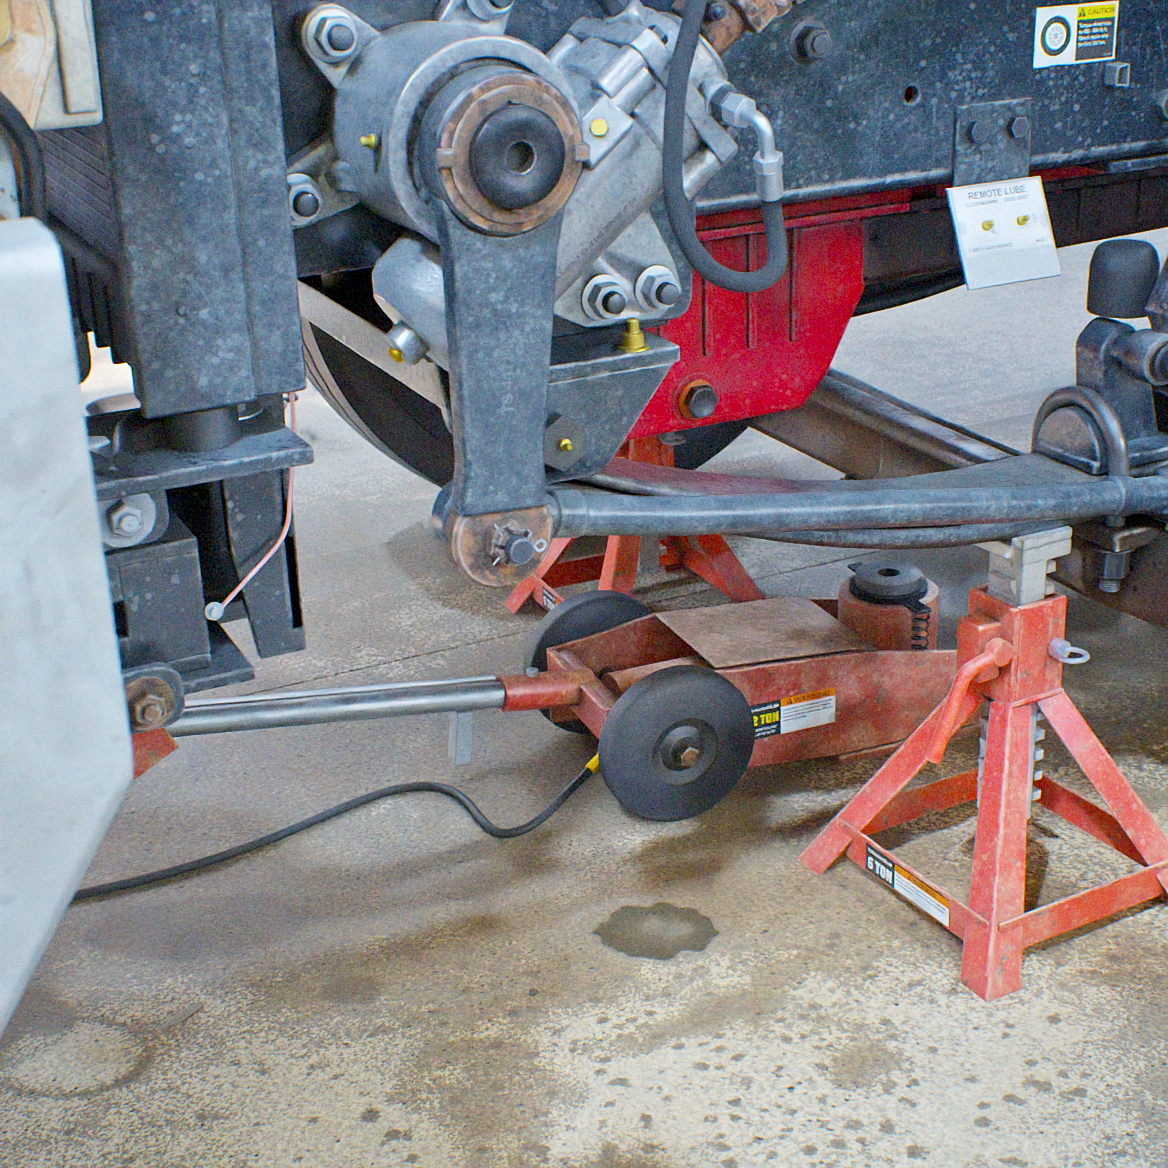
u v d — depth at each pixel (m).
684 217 1.447
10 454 0.732
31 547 0.748
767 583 3.017
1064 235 2.208
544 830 2.309
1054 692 2.040
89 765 0.790
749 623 2.458
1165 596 1.965
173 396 1.411
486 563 1.499
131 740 2.128
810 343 2.097
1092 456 1.967
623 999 1.975
